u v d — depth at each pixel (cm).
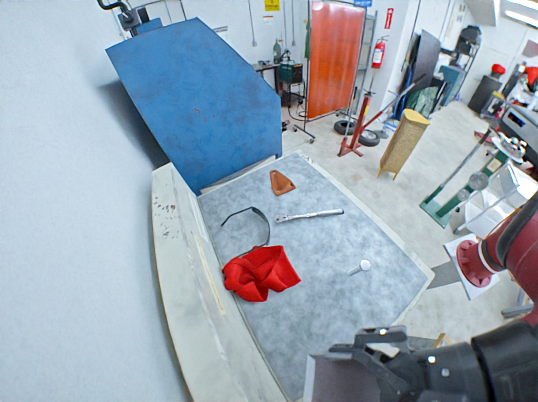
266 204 58.1
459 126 238.5
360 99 254.4
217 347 18.4
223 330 22.5
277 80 273.3
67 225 16.9
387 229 46.1
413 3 104.2
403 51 159.2
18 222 9.3
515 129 101.9
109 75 48.6
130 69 35.6
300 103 324.7
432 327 74.5
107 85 45.2
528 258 5.9
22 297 6.8
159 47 35.9
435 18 131.4
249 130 74.7
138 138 63.4
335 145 220.7
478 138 207.5
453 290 85.1
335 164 195.6
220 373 16.1
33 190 12.5
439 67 241.5
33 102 13.5
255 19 227.6
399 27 132.5
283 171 68.0
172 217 34.5
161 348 21.9
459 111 289.9
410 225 130.5
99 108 36.7
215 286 31.9
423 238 119.8
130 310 21.3
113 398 8.7
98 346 12.1
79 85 27.8
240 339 26.2
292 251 46.1
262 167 71.2
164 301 23.0
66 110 22.2
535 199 6.9
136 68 36.4
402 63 176.3
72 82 24.8
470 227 99.4
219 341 19.2
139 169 53.3
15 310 5.4
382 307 32.4
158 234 31.9
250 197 61.0
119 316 18.4
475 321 63.2
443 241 112.9
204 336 19.5
